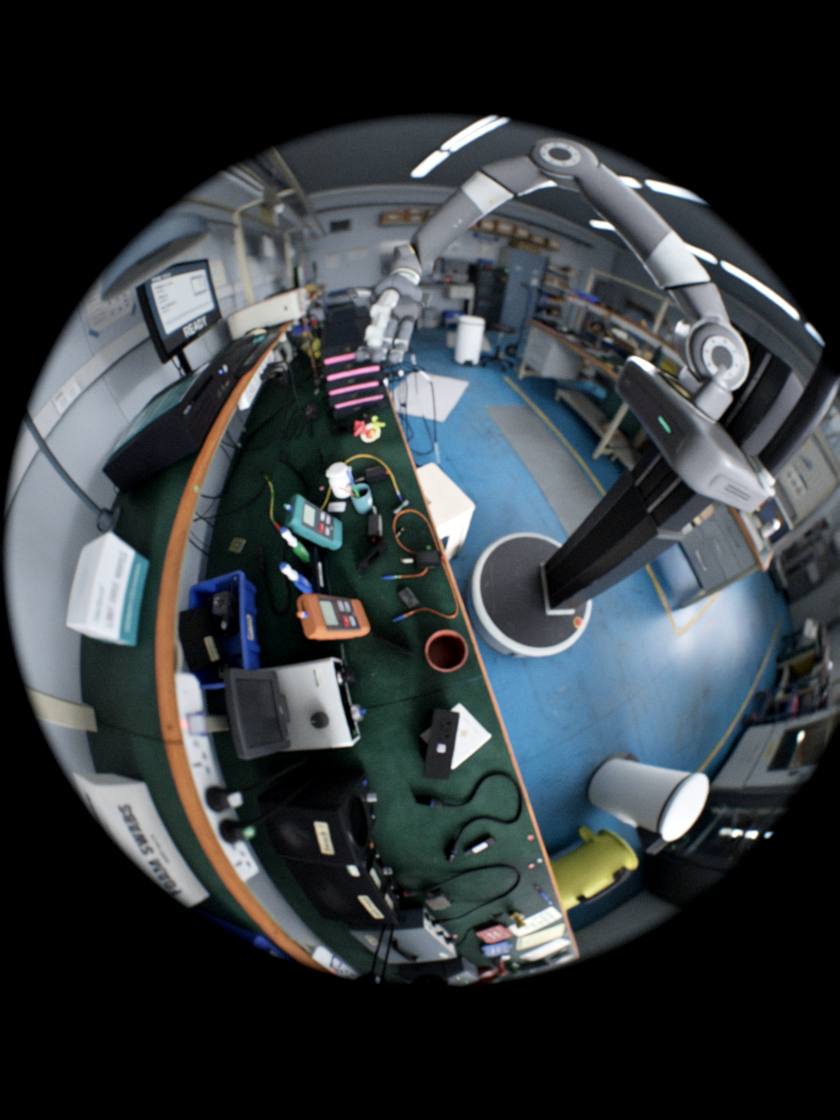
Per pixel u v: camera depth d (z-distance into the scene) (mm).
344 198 1112
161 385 370
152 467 250
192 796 91
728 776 476
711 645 1189
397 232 1986
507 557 1159
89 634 97
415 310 356
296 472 764
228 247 356
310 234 1017
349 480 689
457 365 2686
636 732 964
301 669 426
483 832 337
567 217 1558
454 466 1779
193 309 283
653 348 2703
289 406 980
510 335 3706
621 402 1997
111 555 129
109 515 202
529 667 1169
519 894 214
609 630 1267
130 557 162
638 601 1358
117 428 235
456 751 438
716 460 189
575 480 1810
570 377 2222
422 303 337
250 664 445
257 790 331
